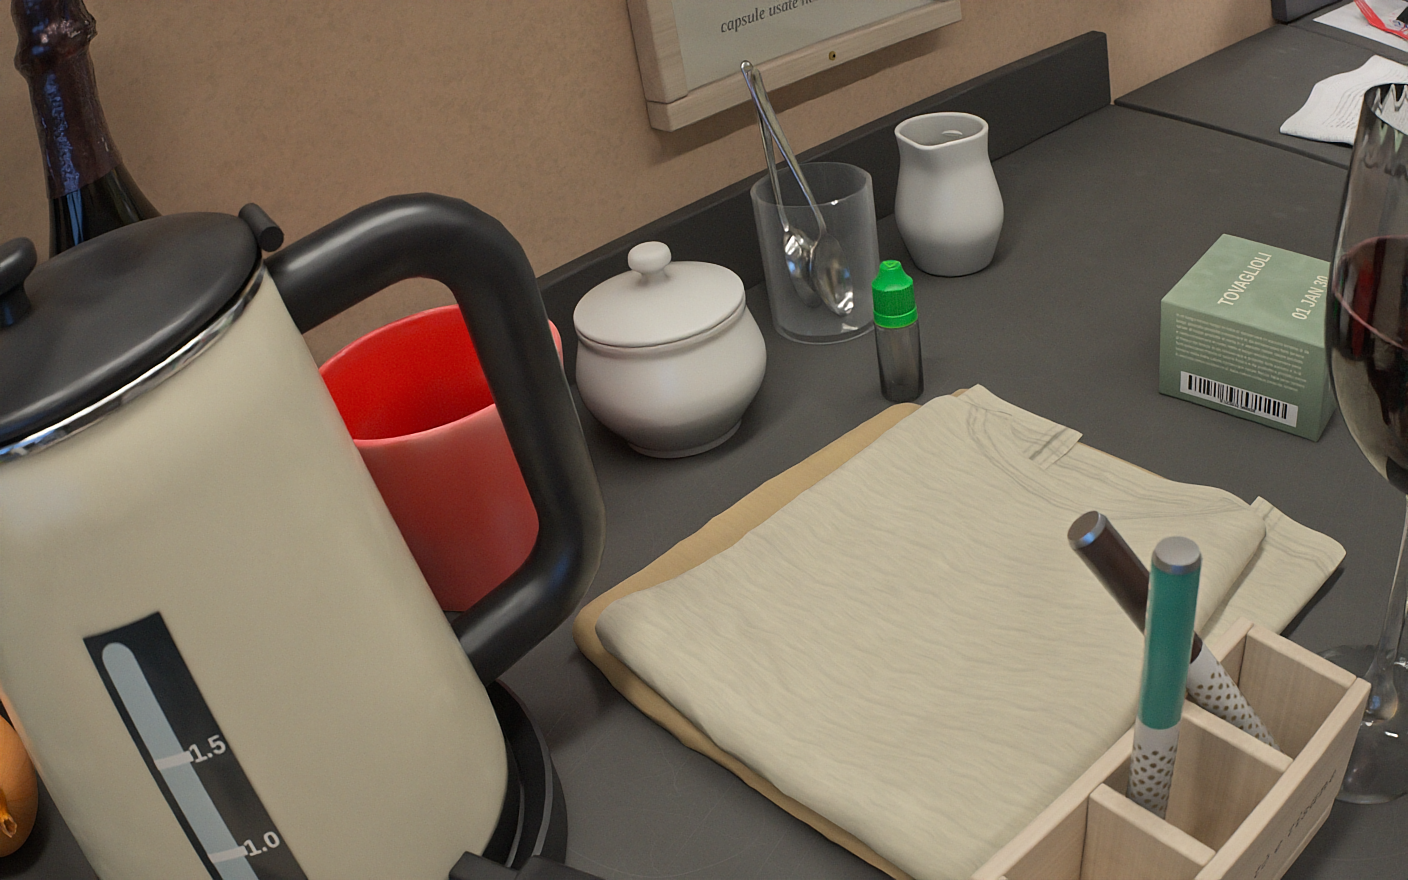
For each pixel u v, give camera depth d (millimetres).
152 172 472
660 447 568
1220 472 501
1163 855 287
